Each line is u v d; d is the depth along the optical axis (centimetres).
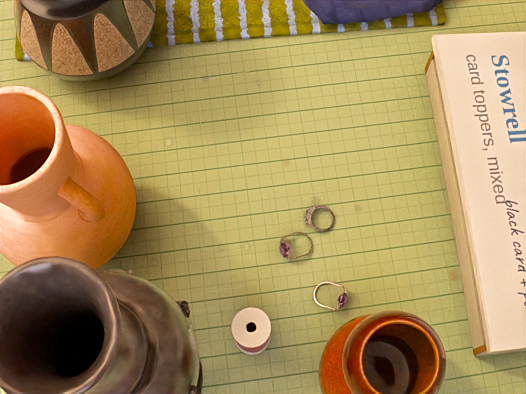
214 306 50.3
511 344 44.7
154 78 56.5
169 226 52.3
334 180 53.7
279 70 56.9
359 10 57.0
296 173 53.8
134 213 47.9
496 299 45.7
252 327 48.0
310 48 57.6
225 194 53.2
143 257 51.5
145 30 53.1
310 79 56.6
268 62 57.1
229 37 57.5
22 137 42.3
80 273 27.0
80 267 26.8
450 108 50.4
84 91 56.0
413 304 50.5
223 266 51.3
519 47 52.4
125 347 32.0
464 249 50.0
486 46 52.3
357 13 56.9
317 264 51.4
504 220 47.6
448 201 53.2
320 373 45.4
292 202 53.0
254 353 48.9
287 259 51.5
